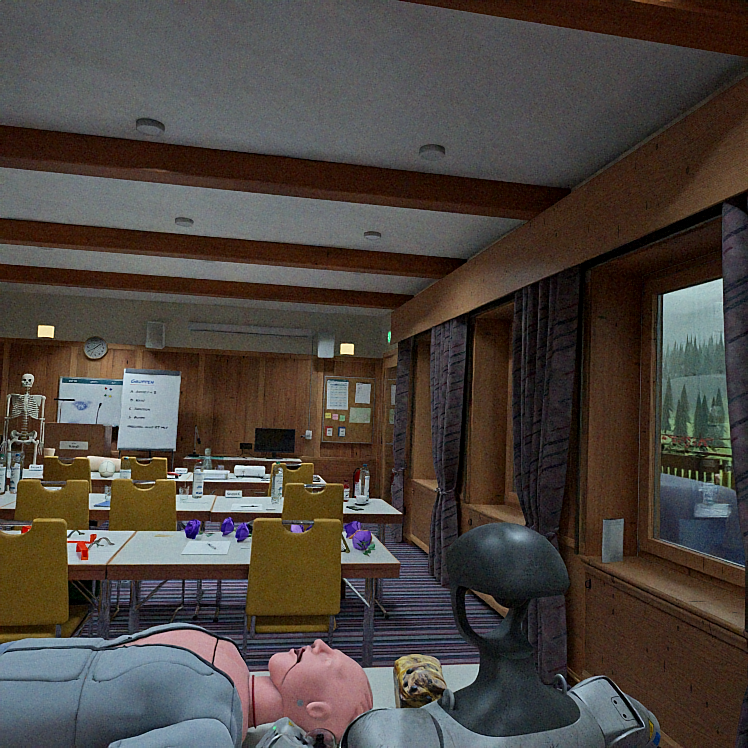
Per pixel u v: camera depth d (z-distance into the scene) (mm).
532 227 3856
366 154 3417
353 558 3075
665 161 2616
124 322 8569
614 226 2967
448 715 679
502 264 4299
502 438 5325
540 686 698
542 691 695
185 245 5169
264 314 8920
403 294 7408
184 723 1146
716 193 2314
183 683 1206
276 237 5161
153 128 3128
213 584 5195
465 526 5323
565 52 2391
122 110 3016
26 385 7885
